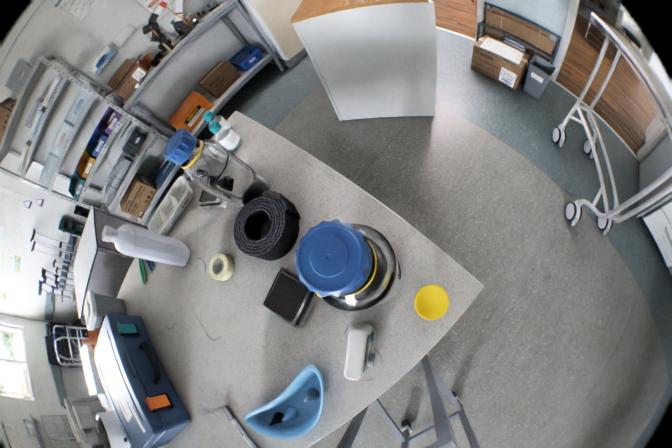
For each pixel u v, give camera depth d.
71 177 1.220
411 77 0.963
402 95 1.107
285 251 0.404
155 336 0.502
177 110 1.612
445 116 1.184
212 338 0.430
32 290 1.151
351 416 0.307
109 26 0.670
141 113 1.192
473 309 0.930
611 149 0.662
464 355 0.891
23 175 0.602
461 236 1.026
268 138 0.502
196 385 0.420
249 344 0.397
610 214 0.489
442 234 1.062
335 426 0.310
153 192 1.806
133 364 0.395
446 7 1.415
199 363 0.429
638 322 0.399
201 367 0.425
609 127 0.662
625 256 0.562
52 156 0.949
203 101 1.568
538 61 0.785
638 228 0.509
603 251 0.663
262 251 0.370
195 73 1.613
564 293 0.748
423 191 1.142
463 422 0.587
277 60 1.675
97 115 1.146
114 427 0.445
